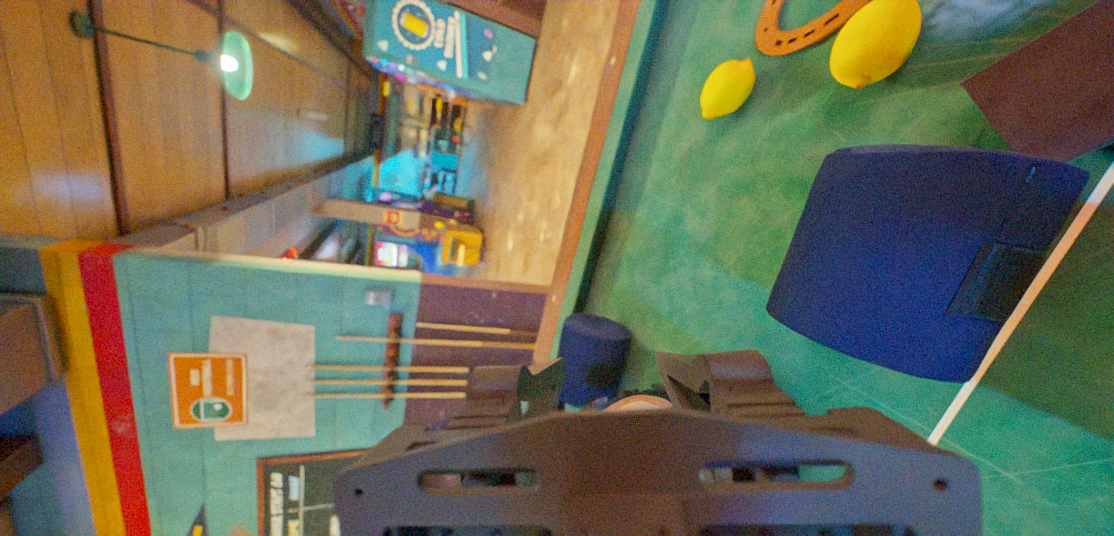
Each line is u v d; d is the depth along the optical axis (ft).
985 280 0.580
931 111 0.866
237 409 6.082
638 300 1.876
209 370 5.720
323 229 22.439
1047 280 0.682
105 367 5.239
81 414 5.345
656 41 1.942
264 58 12.001
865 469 0.246
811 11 1.173
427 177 36.985
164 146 7.849
